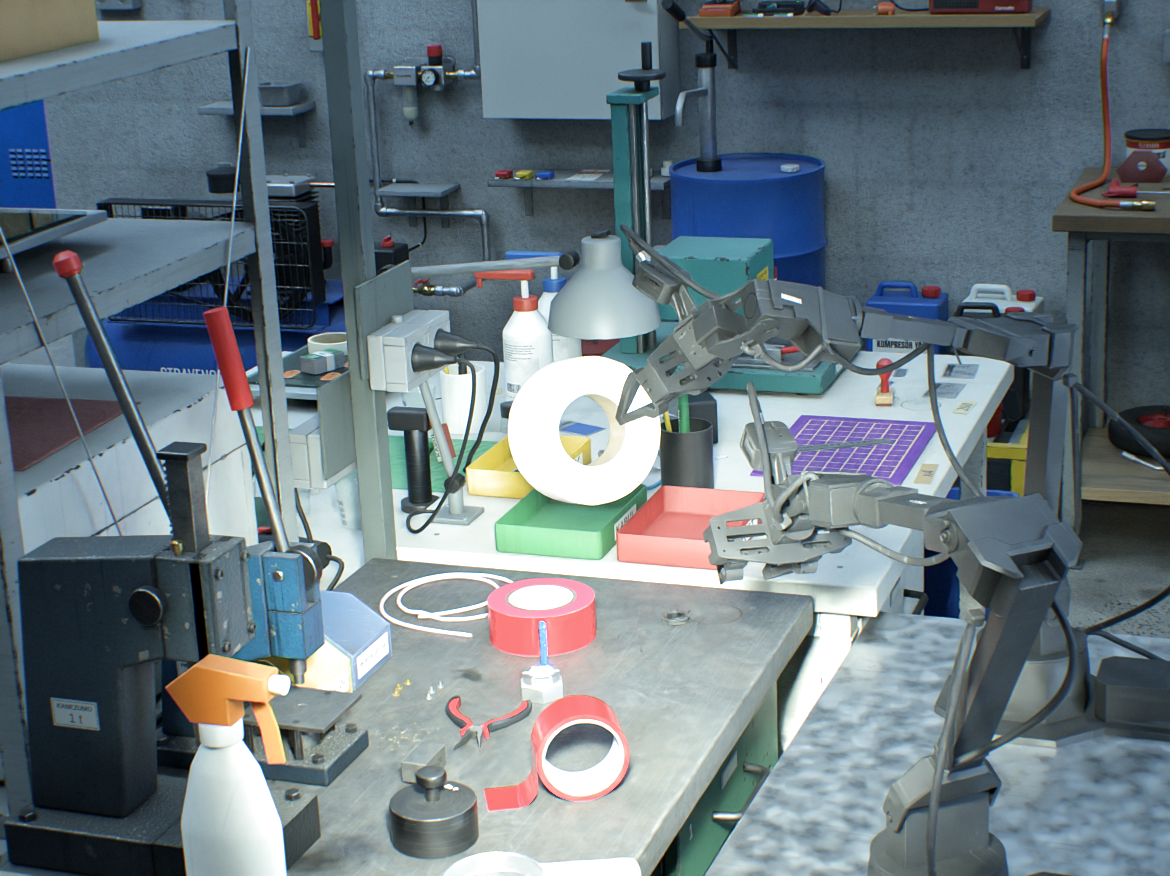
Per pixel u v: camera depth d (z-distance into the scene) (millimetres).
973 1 5057
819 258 5285
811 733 2349
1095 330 5280
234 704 1658
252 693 1636
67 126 6230
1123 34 5135
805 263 5235
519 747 2203
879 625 2639
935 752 1840
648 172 3498
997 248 5394
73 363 7254
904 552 2750
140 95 6115
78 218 2437
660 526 2833
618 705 2293
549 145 5729
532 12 5453
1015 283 5405
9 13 2175
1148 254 5269
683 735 2213
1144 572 4928
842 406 3345
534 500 2893
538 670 2337
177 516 1887
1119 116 5195
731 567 2102
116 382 1937
